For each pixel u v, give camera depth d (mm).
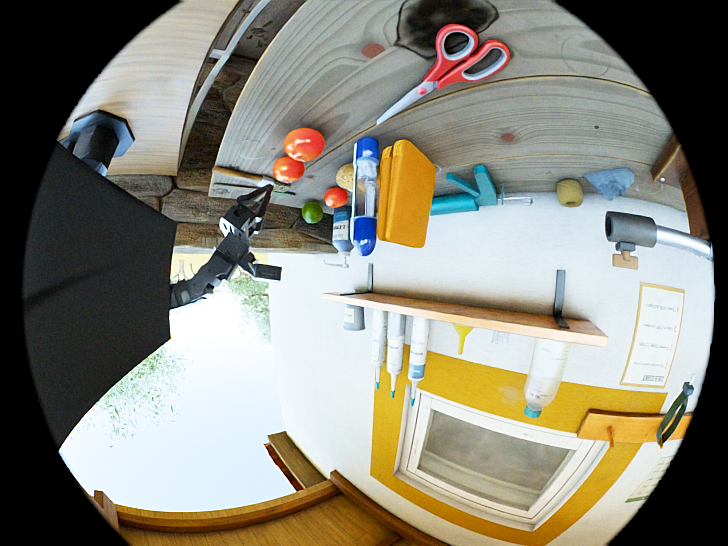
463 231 558
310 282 1178
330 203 521
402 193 301
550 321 336
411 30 78
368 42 99
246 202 281
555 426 350
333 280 1017
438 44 87
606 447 200
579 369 327
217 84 390
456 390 593
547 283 400
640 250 185
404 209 316
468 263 557
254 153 303
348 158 361
